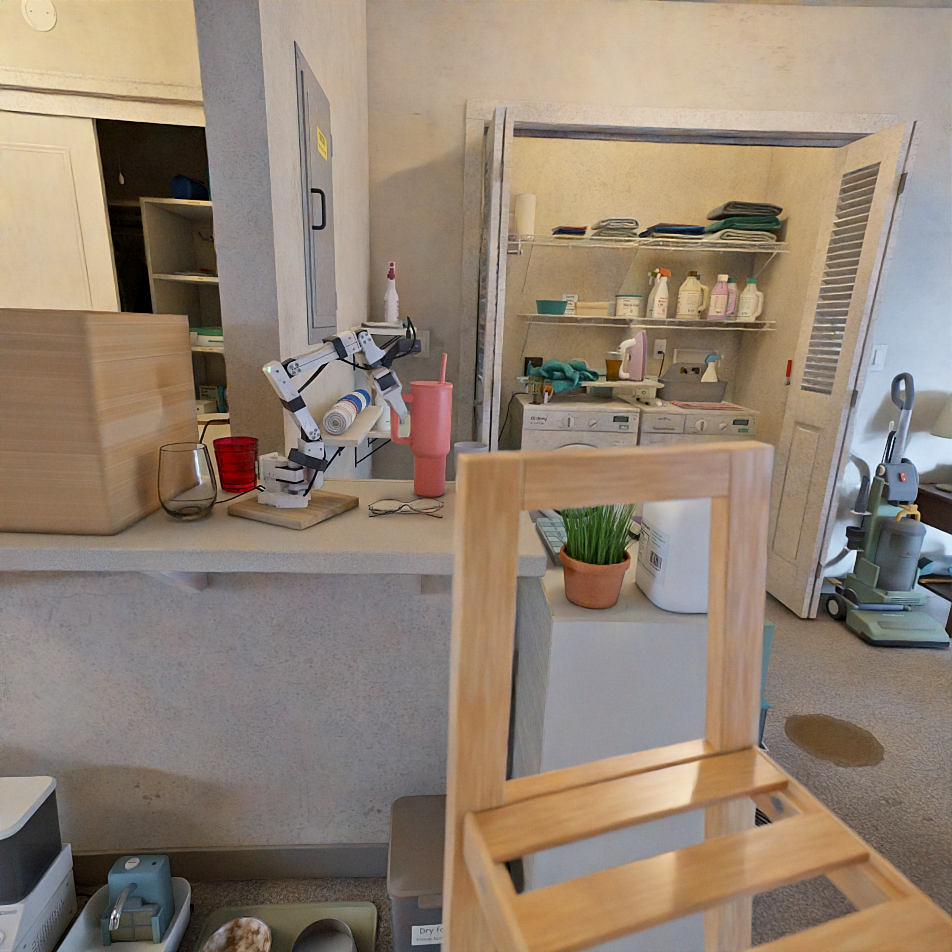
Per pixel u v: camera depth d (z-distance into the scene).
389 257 2.533
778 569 2.876
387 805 1.376
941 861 1.535
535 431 3.073
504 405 3.771
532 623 1.133
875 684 2.259
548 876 1.052
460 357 2.635
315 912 1.326
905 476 2.565
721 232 3.229
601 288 3.609
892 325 2.690
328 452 1.728
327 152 1.587
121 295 2.848
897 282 2.643
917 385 2.765
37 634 1.233
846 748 1.908
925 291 2.658
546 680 0.971
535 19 2.335
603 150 3.416
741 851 0.337
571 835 0.342
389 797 1.371
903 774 1.816
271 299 1.185
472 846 0.342
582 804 0.363
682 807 0.365
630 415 3.064
